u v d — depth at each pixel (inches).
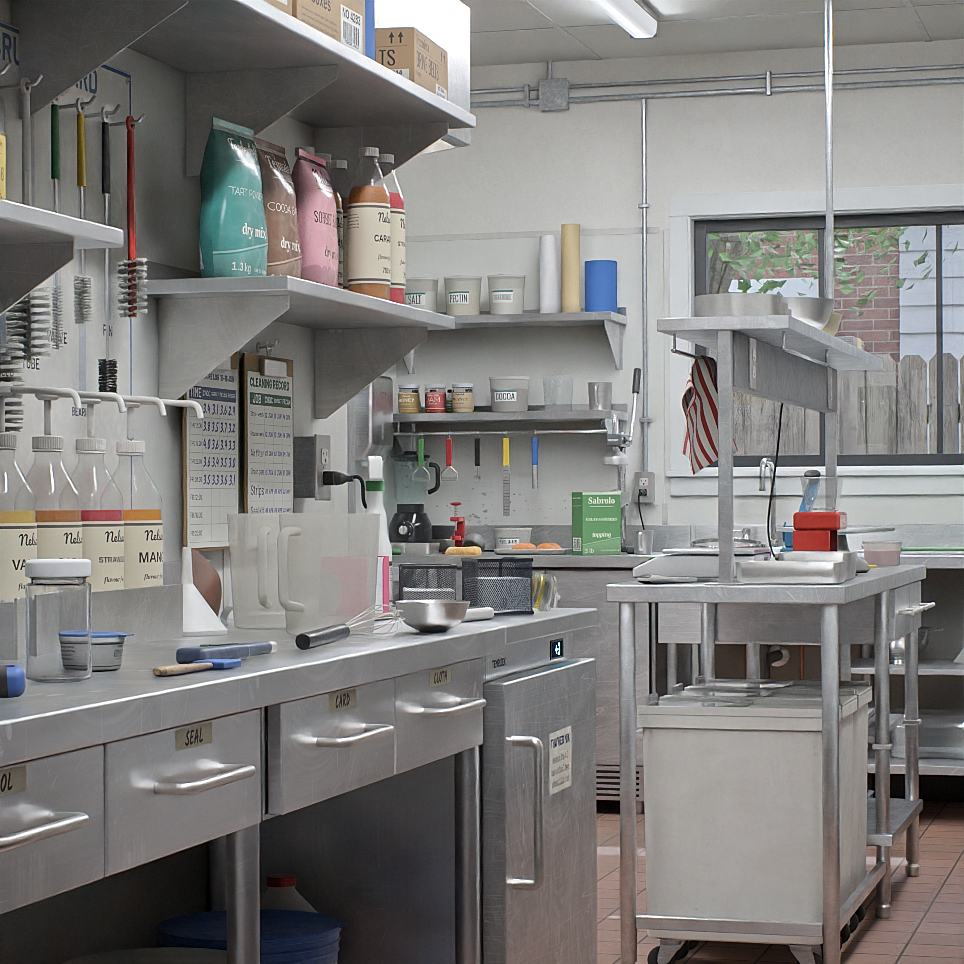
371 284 162.04
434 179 368.27
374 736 118.64
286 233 151.16
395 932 147.96
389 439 351.18
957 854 294.97
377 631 140.30
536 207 363.85
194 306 144.84
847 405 456.76
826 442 281.05
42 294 129.75
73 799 90.06
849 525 349.89
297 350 168.75
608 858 292.96
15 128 126.85
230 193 142.36
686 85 357.70
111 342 138.13
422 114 166.04
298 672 111.62
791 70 353.45
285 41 139.54
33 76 127.08
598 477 360.93
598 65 361.38
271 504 161.18
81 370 134.31
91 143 135.75
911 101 348.67
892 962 226.27
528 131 364.27
